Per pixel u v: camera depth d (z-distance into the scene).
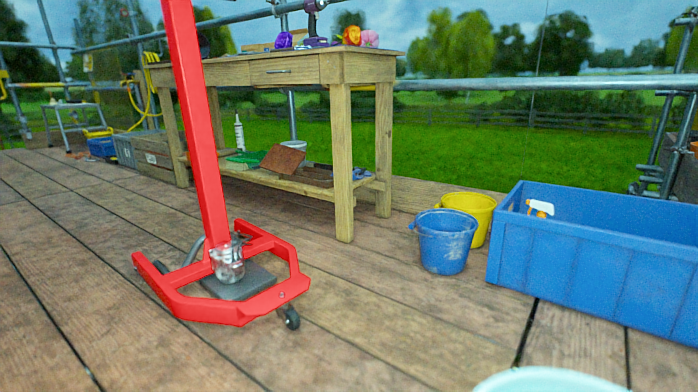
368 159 13.776
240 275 1.091
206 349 0.897
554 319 0.974
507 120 24.188
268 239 1.325
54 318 1.034
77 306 1.086
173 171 2.354
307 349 0.888
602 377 0.785
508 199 1.143
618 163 12.100
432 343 0.898
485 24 46.023
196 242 1.175
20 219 1.818
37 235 1.615
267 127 24.282
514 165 12.150
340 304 1.063
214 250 1.091
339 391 0.766
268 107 29.049
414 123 23.394
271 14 1.953
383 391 0.763
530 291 1.071
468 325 0.959
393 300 1.087
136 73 3.073
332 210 1.833
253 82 1.496
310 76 1.287
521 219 1.012
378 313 1.018
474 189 1.540
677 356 0.837
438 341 0.904
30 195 2.219
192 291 1.148
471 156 13.679
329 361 0.848
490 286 1.135
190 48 0.950
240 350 0.890
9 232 1.656
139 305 1.083
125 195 2.171
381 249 1.400
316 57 1.243
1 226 1.731
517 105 20.645
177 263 1.331
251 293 1.097
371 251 1.399
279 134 20.852
